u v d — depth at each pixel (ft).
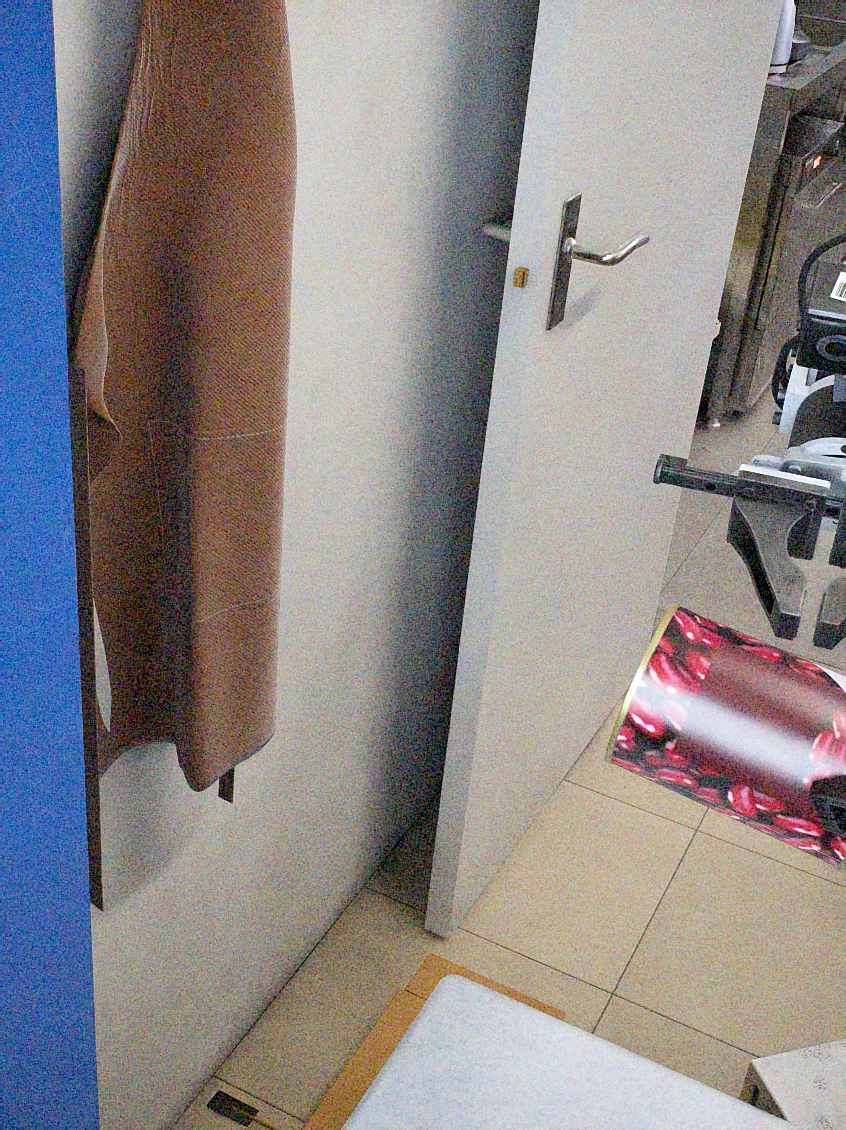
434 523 6.325
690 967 6.692
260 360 3.694
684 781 1.918
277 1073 5.966
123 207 3.473
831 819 1.792
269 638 4.226
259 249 3.543
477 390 6.306
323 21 4.190
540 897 7.004
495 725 6.259
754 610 9.521
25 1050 1.607
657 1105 2.624
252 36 3.286
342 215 4.664
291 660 5.375
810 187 11.563
